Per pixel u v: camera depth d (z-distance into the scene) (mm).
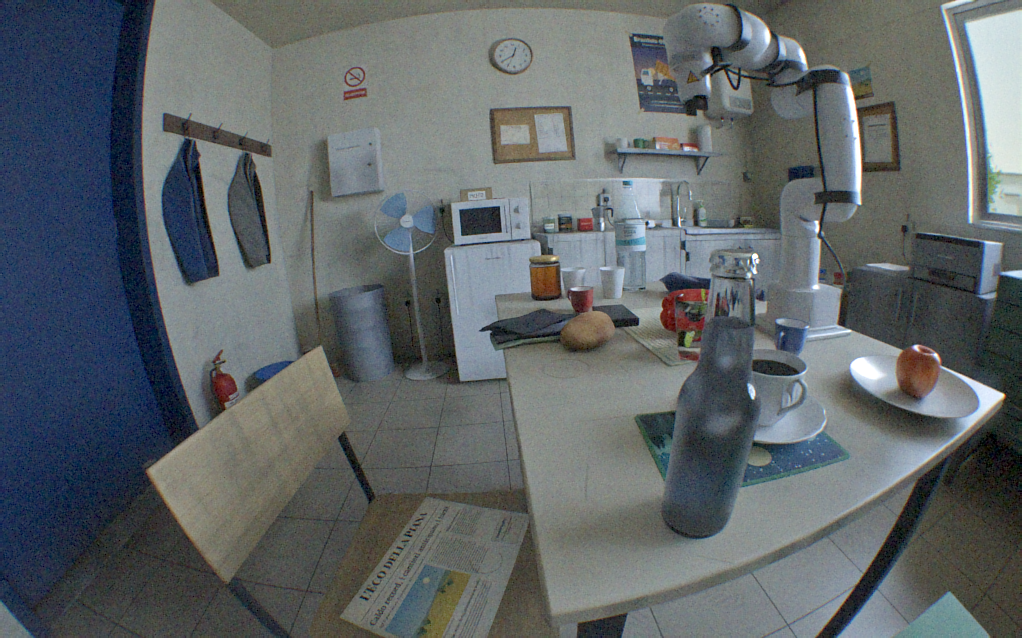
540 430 383
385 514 631
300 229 2501
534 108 2403
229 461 355
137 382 1197
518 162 2514
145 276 1161
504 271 2066
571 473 308
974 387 256
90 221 926
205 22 1285
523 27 2241
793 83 430
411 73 2280
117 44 827
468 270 2050
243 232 1913
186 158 1357
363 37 2162
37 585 359
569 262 2122
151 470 242
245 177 1900
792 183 531
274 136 2294
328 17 1911
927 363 263
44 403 654
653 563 200
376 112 2335
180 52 1169
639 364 528
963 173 854
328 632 368
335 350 2761
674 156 2568
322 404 593
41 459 584
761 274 2257
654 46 2322
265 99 2127
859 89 1366
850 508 190
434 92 2334
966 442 645
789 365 327
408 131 2395
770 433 303
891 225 1409
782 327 467
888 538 350
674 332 644
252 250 1967
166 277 1316
